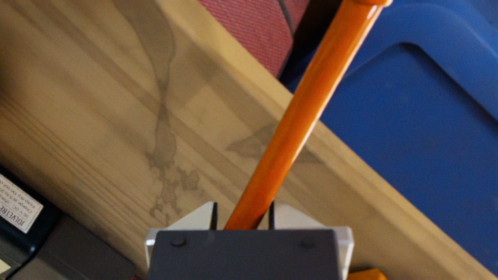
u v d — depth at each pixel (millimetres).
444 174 553
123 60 279
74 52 289
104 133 329
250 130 280
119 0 253
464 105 492
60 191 401
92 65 291
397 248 305
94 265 414
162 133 308
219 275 190
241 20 421
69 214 422
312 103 209
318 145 276
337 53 198
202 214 253
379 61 489
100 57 284
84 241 416
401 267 316
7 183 396
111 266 421
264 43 434
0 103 350
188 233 212
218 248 202
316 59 203
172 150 315
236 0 426
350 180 282
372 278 319
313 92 207
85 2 262
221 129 287
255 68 267
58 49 292
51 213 408
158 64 272
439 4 435
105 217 403
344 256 213
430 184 568
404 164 561
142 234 400
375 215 292
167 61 268
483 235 594
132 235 407
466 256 312
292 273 184
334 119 550
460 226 596
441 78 481
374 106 523
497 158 520
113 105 307
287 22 461
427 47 458
